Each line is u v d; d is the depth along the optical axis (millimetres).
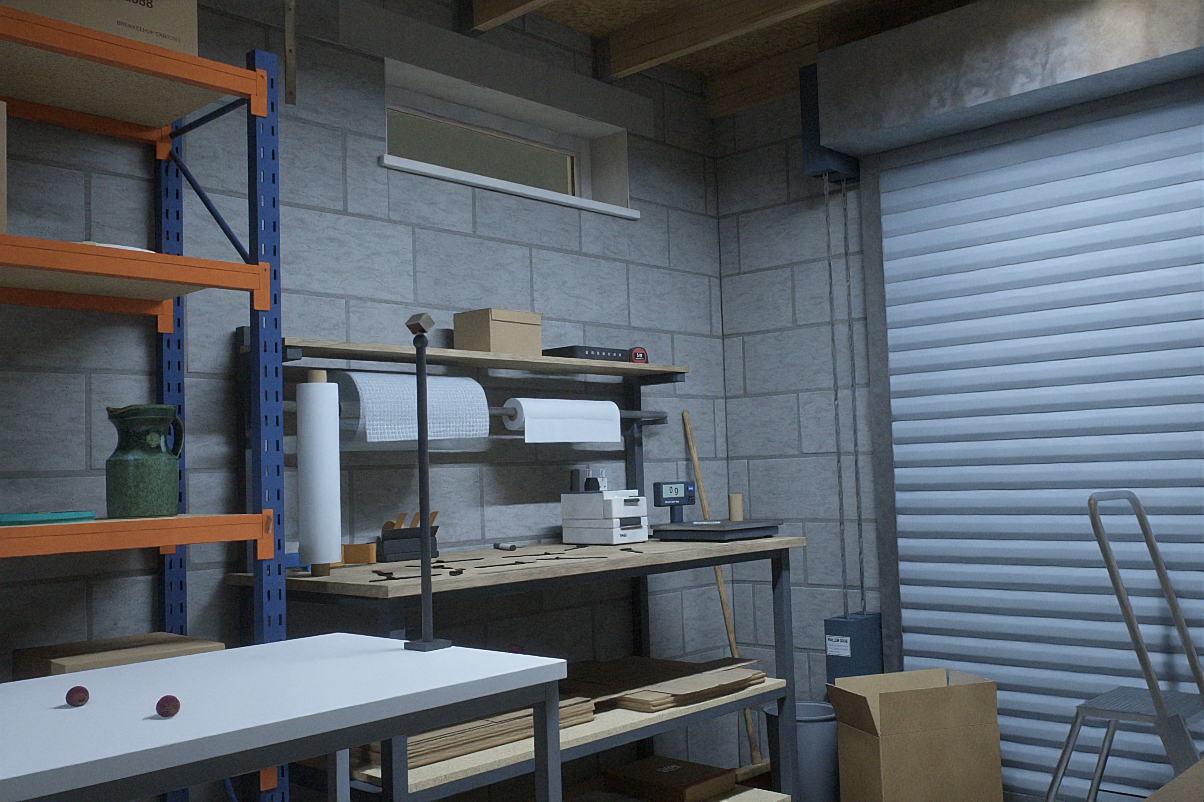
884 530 3620
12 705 1561
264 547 2237
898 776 3061
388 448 2888
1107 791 3006
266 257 2288
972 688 3144
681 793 3170
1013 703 3336
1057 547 3260
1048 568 3284
